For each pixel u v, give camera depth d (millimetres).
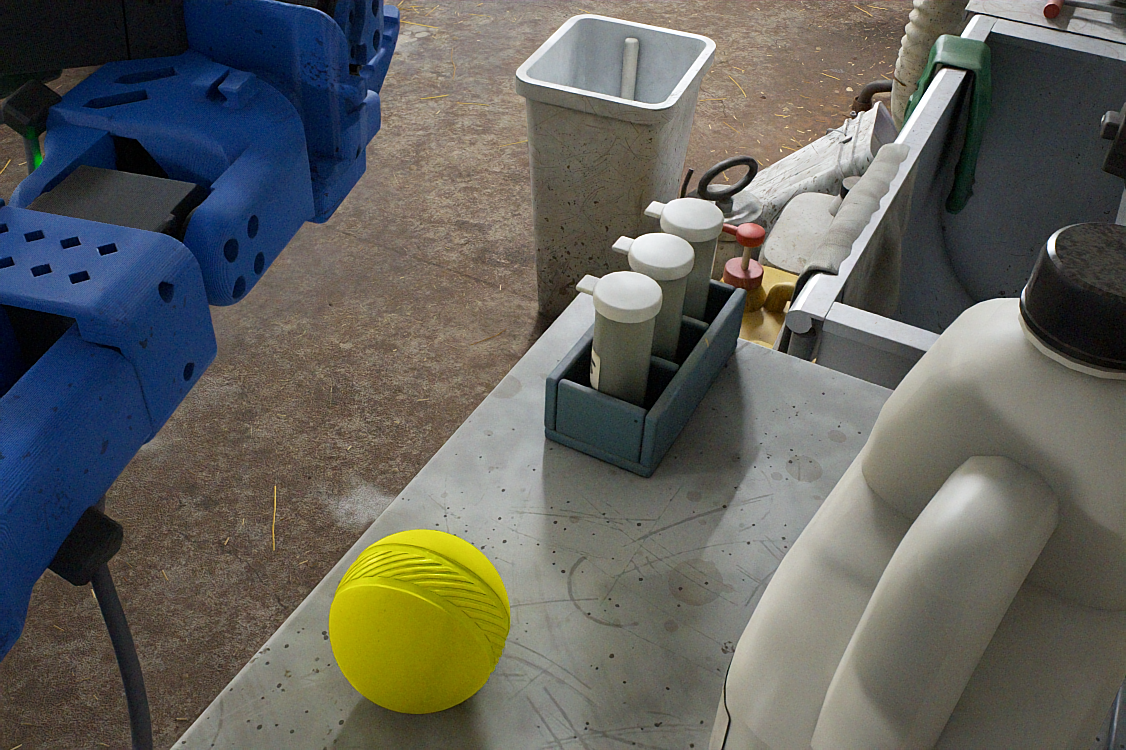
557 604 484
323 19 275
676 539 516
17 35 269
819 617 295
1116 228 280
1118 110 1240
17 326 221
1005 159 1334
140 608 1633
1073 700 274
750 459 559
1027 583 292
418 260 2358
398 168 2654
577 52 2098
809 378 611
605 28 2074
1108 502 272
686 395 553
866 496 316
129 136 258
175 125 256
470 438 563
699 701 449
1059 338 270
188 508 1789
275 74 287
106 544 198
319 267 2324
